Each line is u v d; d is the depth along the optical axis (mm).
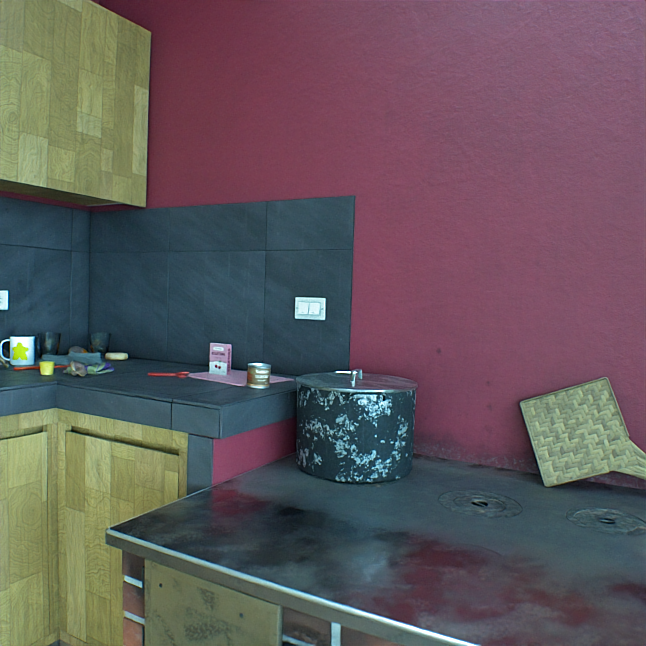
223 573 992
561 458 1506
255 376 1686
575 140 1555
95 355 2158
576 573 1000
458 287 1718
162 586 1068
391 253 1822
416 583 958
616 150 1505
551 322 1593
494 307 1668
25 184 2011
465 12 1696
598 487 1492
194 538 1110
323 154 1938
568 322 1571
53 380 1717
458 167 1714
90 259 2496
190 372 1992
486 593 928
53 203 2344
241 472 1527
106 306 2451
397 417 1493
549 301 1595
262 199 2062
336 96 1911
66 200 2354
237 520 1207
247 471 1550
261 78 2057
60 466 1749
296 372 1990
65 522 1745
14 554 1635
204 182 2191
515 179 1635
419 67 1769
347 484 1464
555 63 1575
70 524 1732
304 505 1307
